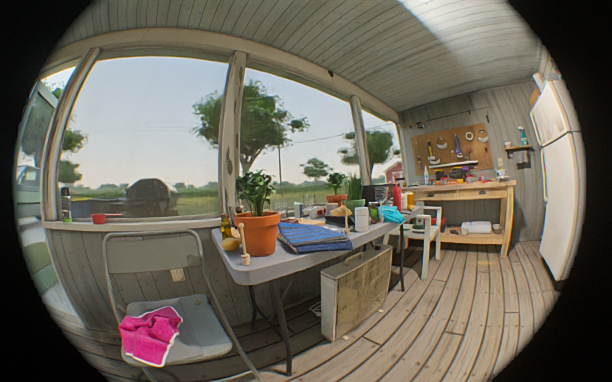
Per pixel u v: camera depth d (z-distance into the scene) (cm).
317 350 54.9
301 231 58.1
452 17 39.2
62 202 25.5
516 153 85.1
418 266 130.4
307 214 110.5
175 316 34.2
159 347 17.3
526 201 77.3
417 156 215.8
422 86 152.0
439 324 49.3
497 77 75.3
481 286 60.7
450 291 75.1
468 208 153.2
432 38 72.7
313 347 57.5
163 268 44.8
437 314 58.6
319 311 91.7
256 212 44.2
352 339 60.2
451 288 77.9
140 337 16.3
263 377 34.8
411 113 217.0
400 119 234.6
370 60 123.2
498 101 96.8
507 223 80.0
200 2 45.2
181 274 63.7
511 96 75.3
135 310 29.3
